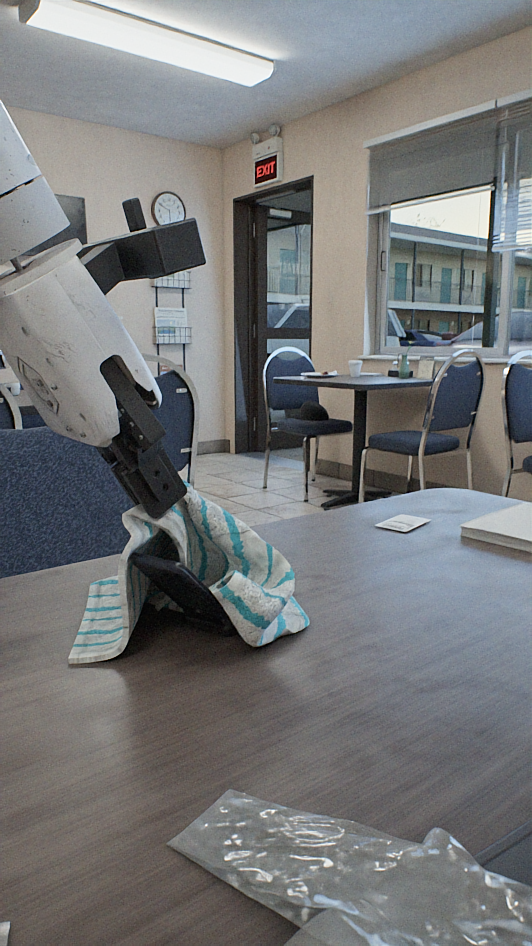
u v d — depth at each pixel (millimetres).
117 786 309
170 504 441
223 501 3975
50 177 4491
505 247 3363
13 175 322
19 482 871
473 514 800
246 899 245
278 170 4695
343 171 4254
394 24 3154
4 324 355
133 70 3708
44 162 4450
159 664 427
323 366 4633
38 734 349
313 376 3761
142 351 5129
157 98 4148
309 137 4465
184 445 2208
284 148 4681
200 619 479
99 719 364
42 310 333
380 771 320
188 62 3416
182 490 445
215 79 3846
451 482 3871
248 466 5090
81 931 230
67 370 344
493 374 3560
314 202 4504
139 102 4217
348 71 3725
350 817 288
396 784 310
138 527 432
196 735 350
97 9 2953
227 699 385
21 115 4310
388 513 805
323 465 4747
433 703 381
